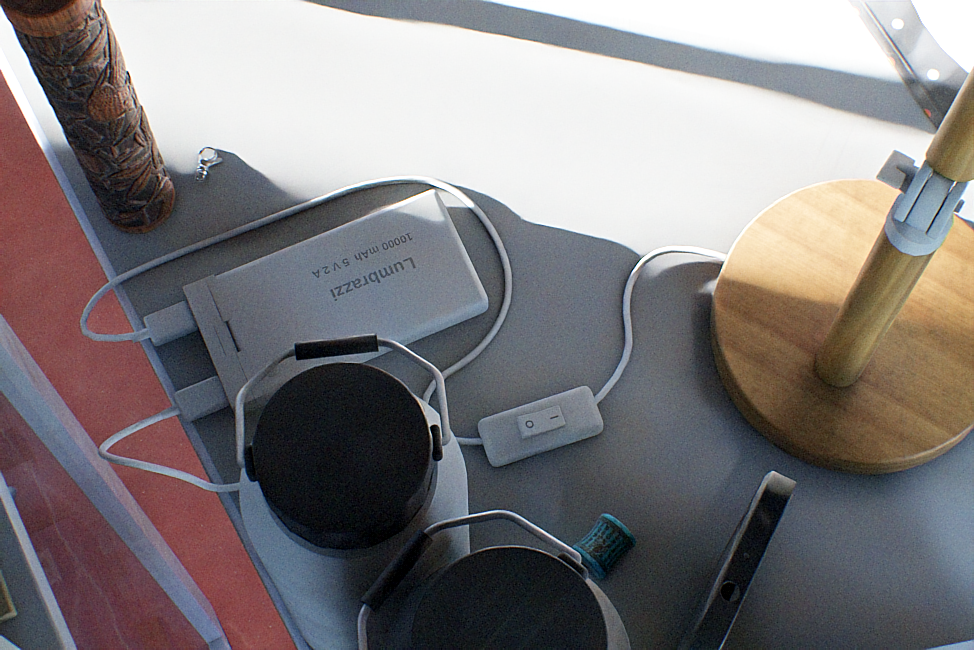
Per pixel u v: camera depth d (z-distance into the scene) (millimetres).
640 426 930
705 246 964
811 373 914
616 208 971
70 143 874
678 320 950
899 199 739
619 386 937
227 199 971
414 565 711
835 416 907
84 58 790
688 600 900
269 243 962
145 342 944
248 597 1624
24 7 751
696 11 1011
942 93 994
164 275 956
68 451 987
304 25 1006
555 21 1008
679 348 945
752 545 734
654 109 990
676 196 973
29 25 755
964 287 930
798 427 905
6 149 1769
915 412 908
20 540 589
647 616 898
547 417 916
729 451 926
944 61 1000
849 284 930
